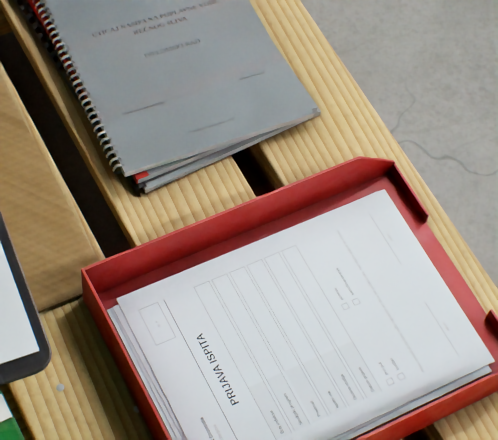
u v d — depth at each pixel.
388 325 1.194
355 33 1.564
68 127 1.294
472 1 1.607
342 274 1.217
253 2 1.389
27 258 1.197
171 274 1.206
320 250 1.228
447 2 1.603
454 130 1.503
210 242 1.217
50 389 1.141
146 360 1.155
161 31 1.322
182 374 1.150
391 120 1.502
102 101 1.267
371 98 1.516
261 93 1.296
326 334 1.183
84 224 1.230
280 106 1.290
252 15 1.348
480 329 1.206
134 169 1.229
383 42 1.561
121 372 1.147
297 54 1.358
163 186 1.260
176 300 1.187
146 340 1.164
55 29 1.309
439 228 1.264
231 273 1.207
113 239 1.388
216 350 1.165
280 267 1.215
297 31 1.374
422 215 1.256
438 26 1.581
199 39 1.323
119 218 1.241
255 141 1.290
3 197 1.229
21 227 1.214
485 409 1.169
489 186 1.467
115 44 1.306
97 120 1.277
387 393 1.158
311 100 1.310
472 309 1.216
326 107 1.326
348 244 1.234
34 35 1.340
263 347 1.171
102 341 1.169
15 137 1.265
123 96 1.273
